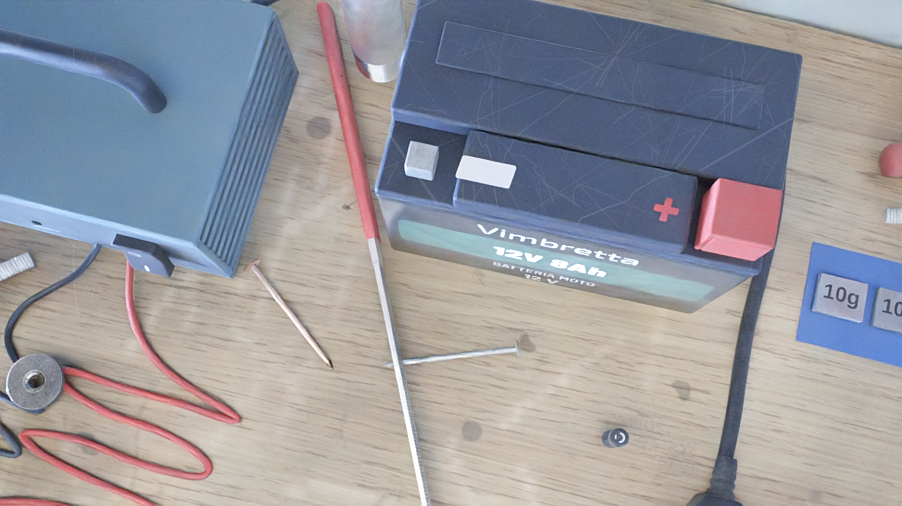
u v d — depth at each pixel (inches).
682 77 13.24
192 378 16.35
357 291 16.74
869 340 16.64
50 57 13.37
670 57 13.37
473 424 16.23
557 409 16.31
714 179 13.04
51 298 16.63
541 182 12.92
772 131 13.14
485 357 16.50
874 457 16.21
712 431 16.27
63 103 14.55
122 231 14.38
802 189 17.30
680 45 13.42
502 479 16.03
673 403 16.37
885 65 17.89
